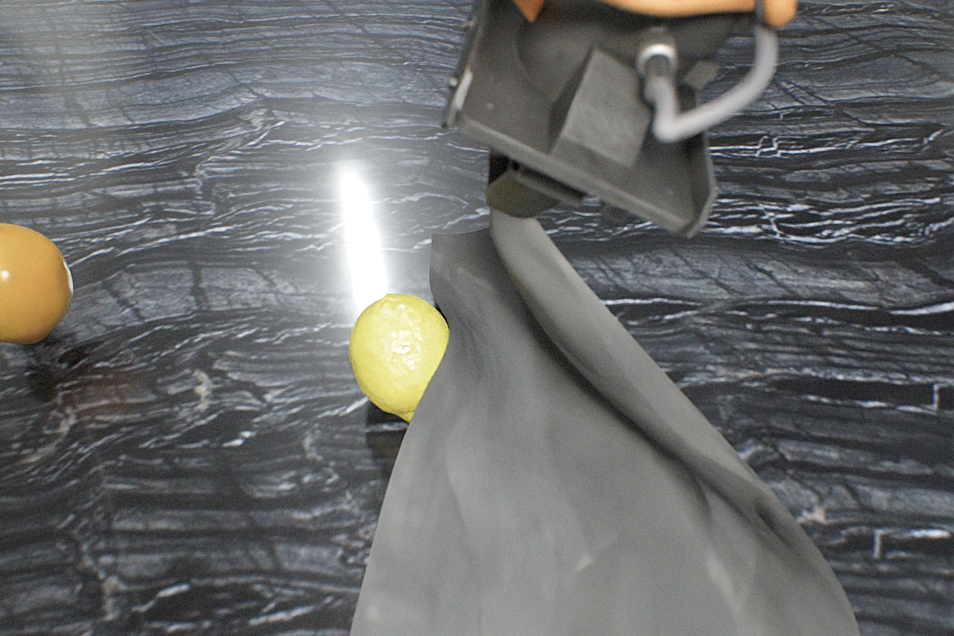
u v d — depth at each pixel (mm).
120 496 360
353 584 332
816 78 618
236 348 423
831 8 703
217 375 410
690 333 431
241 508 356
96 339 427
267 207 506
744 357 419
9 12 695
